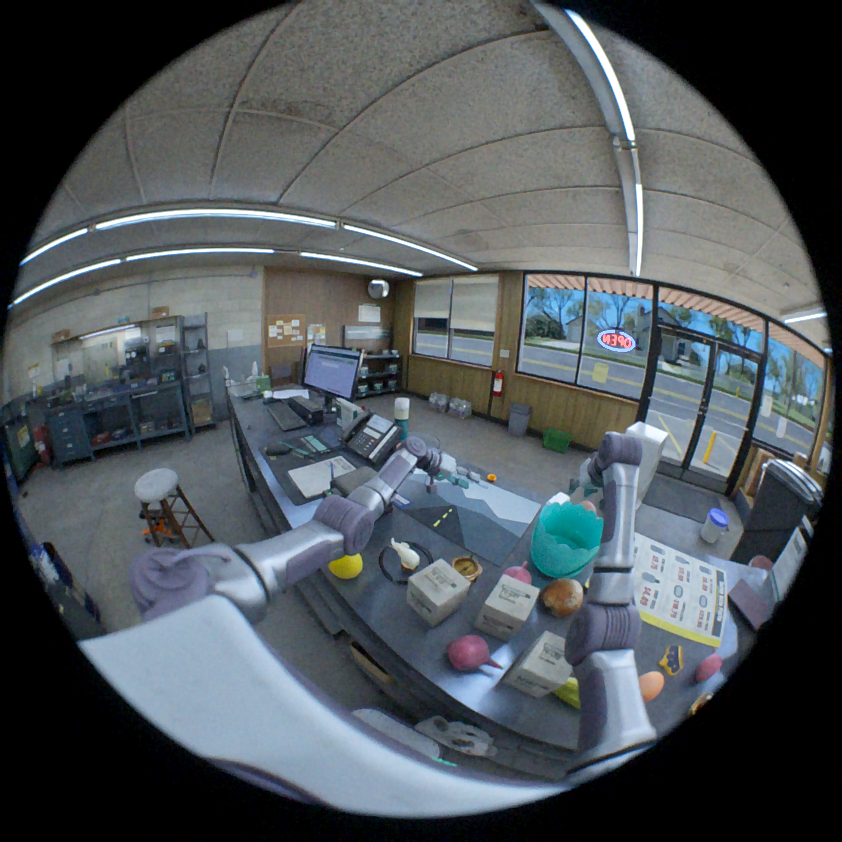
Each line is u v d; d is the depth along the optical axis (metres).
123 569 0.678
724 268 0.891
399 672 0.529
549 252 2.513
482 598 0.446
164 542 1.150
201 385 3.289
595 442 3.201
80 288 1.077
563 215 1.524
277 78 0.292
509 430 3.976
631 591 0.198
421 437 1.772
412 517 0.720
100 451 1.750
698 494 1.837
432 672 0.277
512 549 0.587
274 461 0.934
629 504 0.283
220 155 0.681
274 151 0.837
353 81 0.428
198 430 3.139
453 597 0.372
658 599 0.298
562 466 2.930
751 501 0.973
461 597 0.398
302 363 1.859
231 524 1.620
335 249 3.114
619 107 0.255
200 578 0.141
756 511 0.427
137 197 0.577
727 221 0.409
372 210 1.909
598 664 0.124
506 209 1.683
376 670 0.649
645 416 2.660
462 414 4.515
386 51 0.265
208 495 1.870
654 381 2.513
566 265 2.835
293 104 0.498
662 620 0.236
